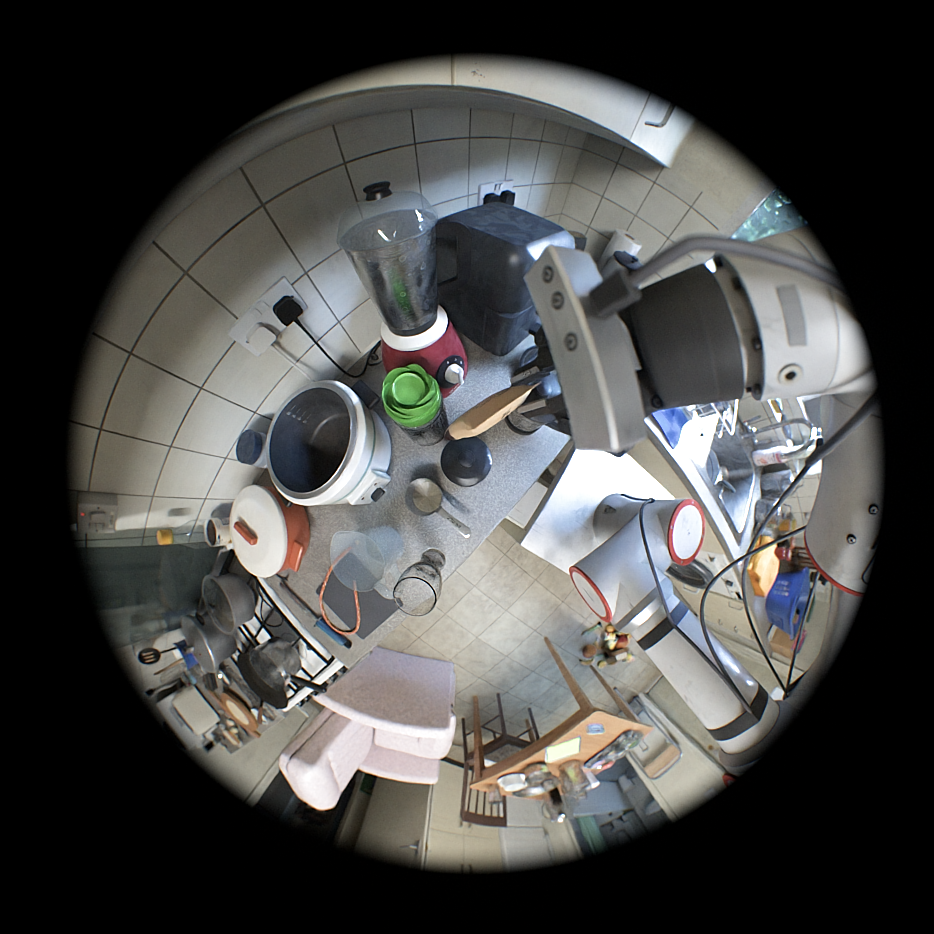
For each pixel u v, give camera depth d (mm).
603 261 527
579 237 532
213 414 250
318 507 461
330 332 391
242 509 329
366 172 146
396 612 432
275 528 337
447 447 405
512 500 485
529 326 469
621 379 68
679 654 138
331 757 334
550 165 283
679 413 527
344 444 431
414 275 209
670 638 158
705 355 55
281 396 392
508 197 334
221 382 235
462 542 466
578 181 363
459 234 198
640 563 248
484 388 523
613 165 239
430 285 245
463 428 204
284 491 297
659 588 189
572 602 1294
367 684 806
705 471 522
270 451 309
